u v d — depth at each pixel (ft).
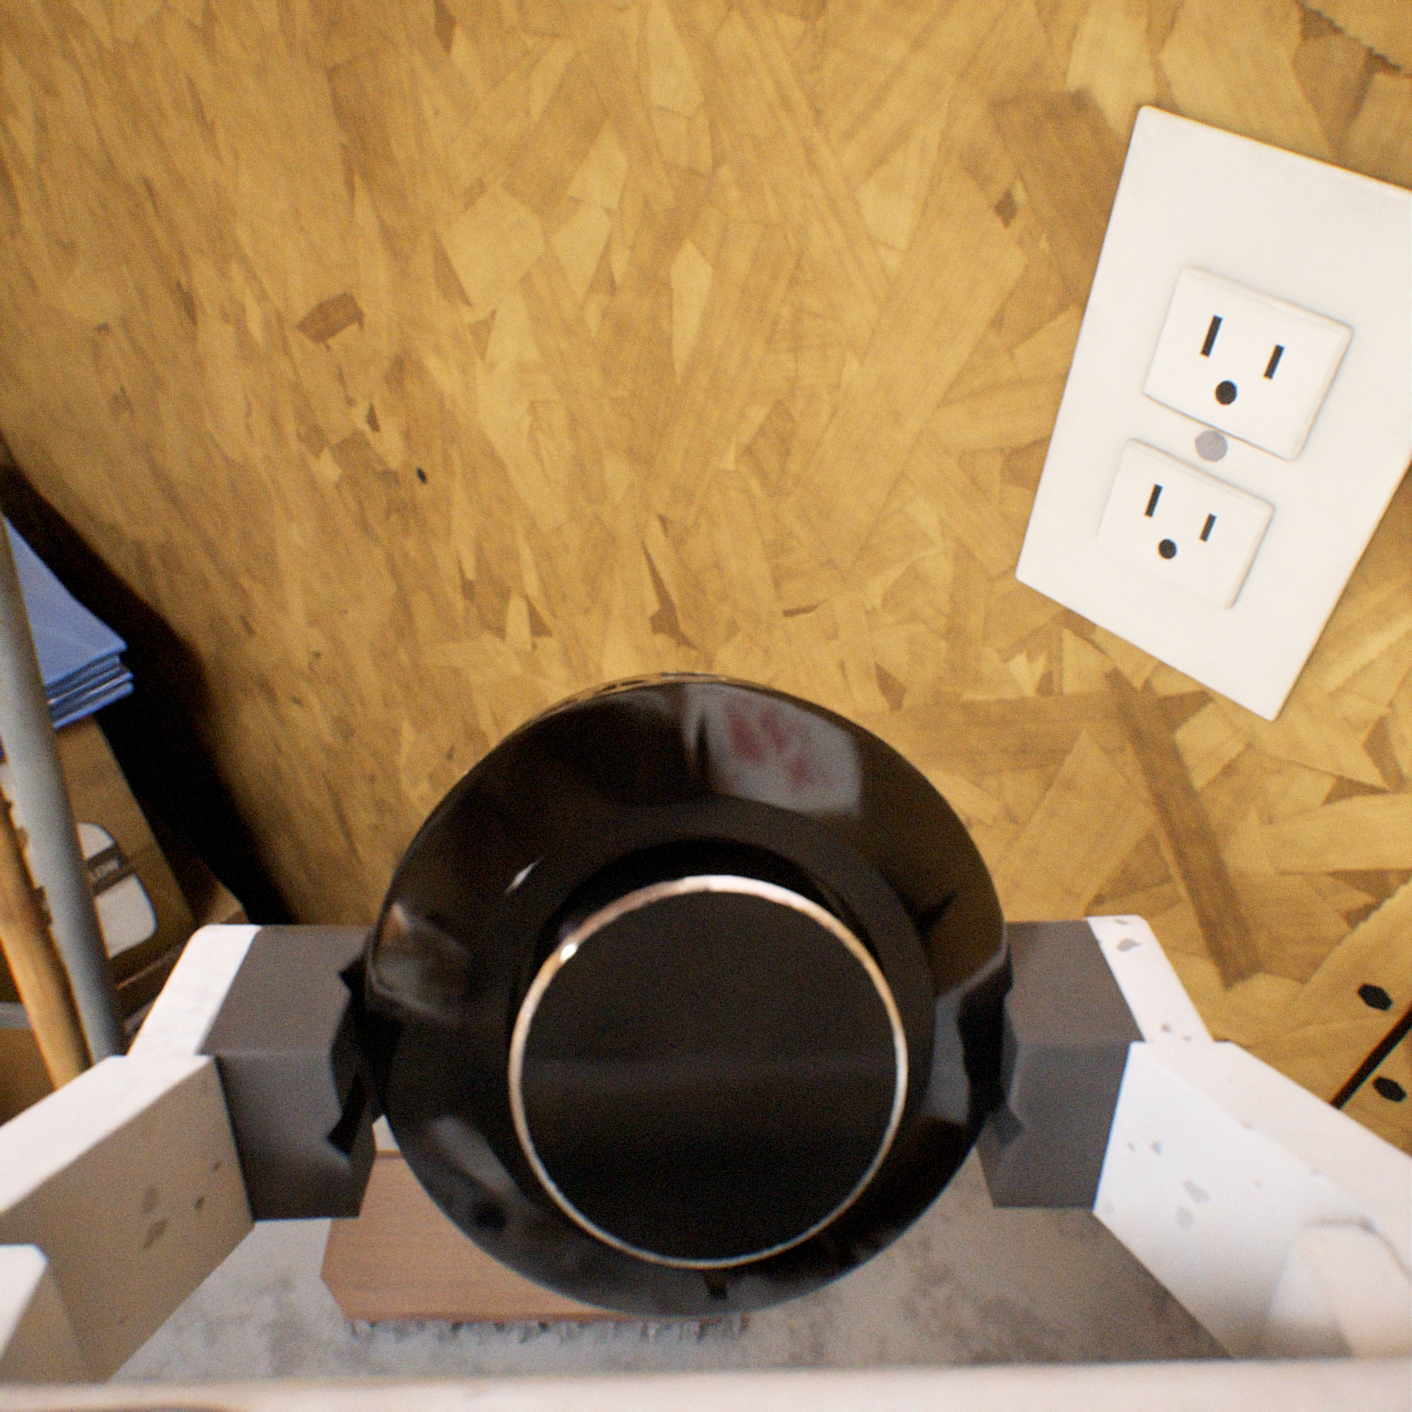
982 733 1.149
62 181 2.139
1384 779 0.867
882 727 1.255
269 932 0.331
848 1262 0.309
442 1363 1.165
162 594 3.146
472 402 1.514
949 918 0.298
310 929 0.334
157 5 1.571
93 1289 0.272
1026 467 0.953
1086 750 1.063
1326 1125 0.269
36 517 3.736
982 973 0.304
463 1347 1.175
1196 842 1.026
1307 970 1.011
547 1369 1.164
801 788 0.291
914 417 1.009
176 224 1.882
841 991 0.259
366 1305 1.092
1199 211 0.748
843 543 1.153
